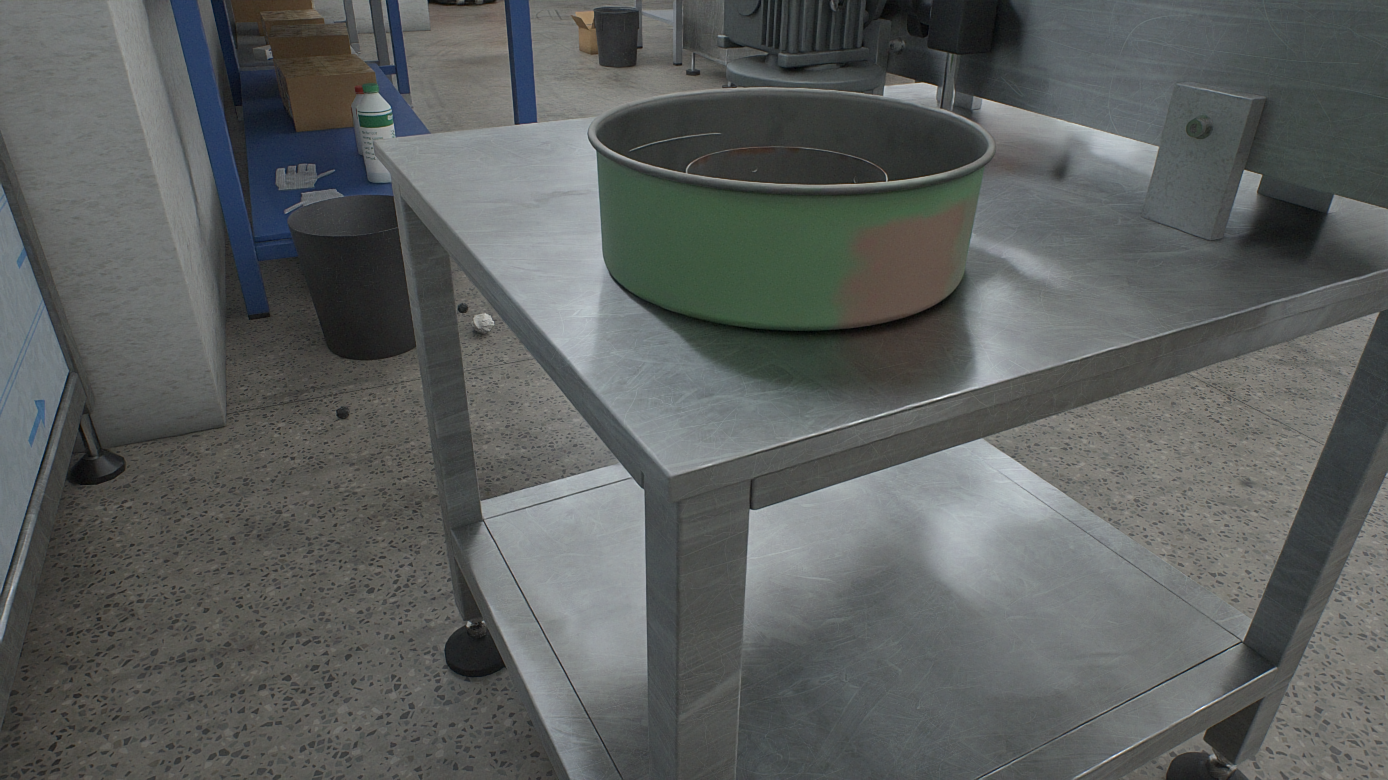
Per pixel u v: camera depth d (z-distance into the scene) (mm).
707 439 425
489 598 971
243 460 1585
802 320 517
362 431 1671
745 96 690
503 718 1108
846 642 921
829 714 842
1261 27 617
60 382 1374
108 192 1434
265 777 1033
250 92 3333
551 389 1814
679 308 536
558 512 1102
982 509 1117
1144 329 534
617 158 520
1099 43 727
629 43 4774
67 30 1322
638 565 1020
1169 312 555
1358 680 1177
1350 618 1276
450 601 1285
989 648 916
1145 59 696
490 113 3873
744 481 422
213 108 1857
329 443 1635
